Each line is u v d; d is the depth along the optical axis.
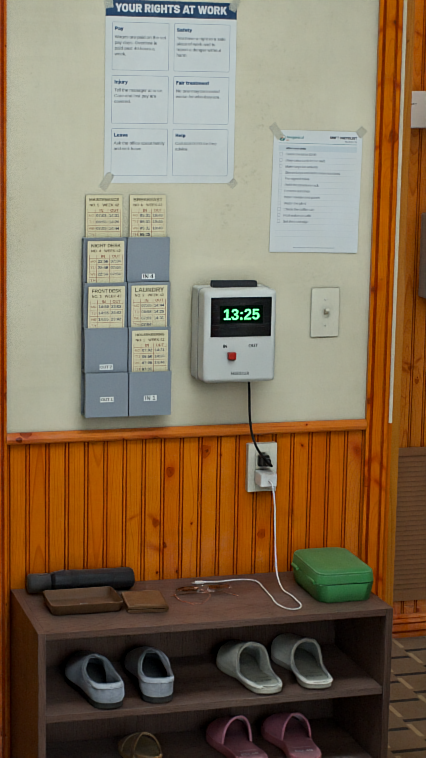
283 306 3.970
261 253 3.933
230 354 3.819
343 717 4.086
